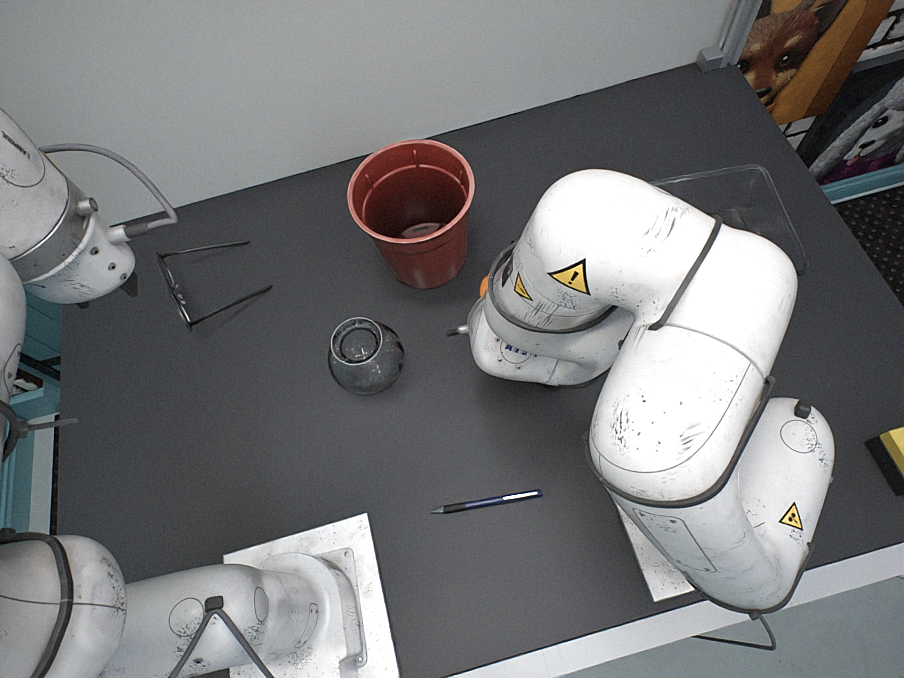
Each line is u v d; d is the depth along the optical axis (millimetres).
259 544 742
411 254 777
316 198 975
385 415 808
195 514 778
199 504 783
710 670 1331
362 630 685
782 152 921
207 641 444
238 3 728
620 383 327
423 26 820
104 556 315
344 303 887
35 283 384
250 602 467
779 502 438
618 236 333
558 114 997
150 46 746
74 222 360
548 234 350
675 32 947
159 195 389
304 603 587
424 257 787
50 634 270
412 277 846
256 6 736
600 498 736
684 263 329
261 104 862
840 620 1347
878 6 1133
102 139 845
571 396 793
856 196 1789
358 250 924
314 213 962
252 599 470
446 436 788
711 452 301
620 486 325
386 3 777
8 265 290
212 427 826
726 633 1357
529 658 675
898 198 1772
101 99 791
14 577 264
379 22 798
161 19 721
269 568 656
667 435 300
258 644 483
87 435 840
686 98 984
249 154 937
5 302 278
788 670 1317
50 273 362
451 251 807
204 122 864
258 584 491
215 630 446
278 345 869
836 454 730
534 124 994
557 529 726
